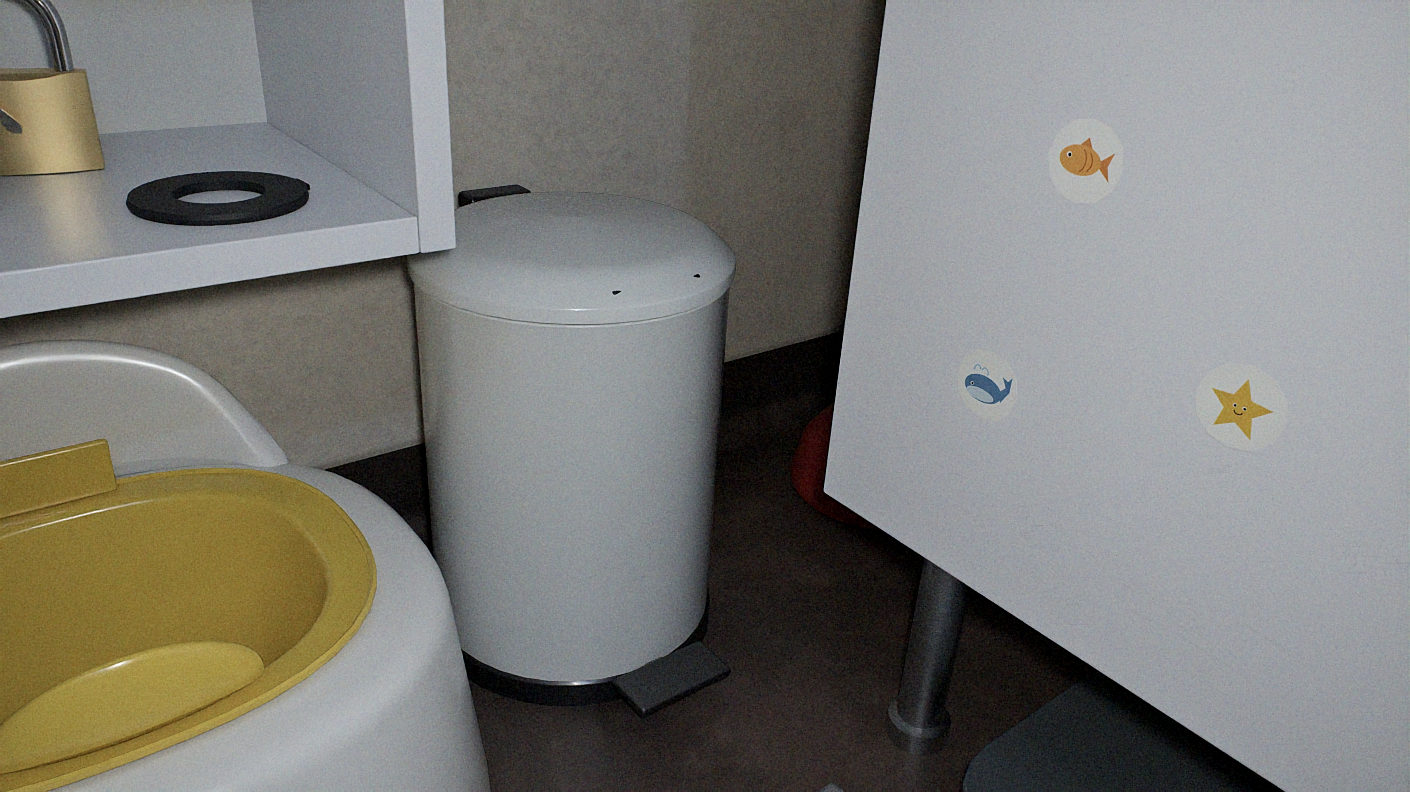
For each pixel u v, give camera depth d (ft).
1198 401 1.054
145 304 1.747
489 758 1.707
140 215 1.215
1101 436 1.157
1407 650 0.948
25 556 1.519
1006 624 2.108
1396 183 0.870
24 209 1.226
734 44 2.293
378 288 1.996
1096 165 1.085
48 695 1.083
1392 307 0.893
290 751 1.179
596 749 1.738
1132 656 1.191
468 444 1.646
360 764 1.247
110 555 1.588
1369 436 0.932
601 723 1.793
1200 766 1.662
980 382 1.277
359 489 1.676
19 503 1.517
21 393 1.541
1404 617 0.944
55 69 1.338
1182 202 1.021
